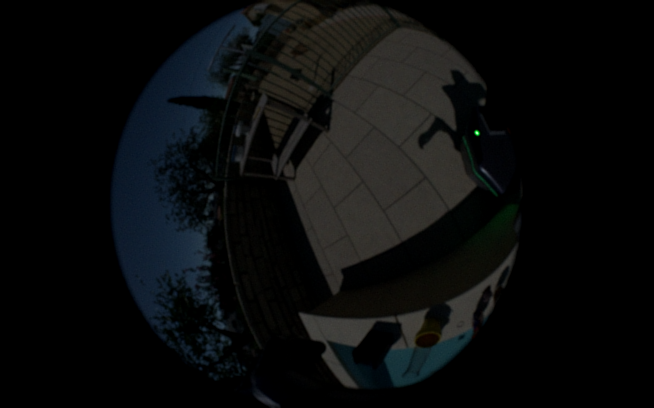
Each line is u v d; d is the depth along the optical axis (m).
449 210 0.503
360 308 0.567
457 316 0.116
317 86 1.073
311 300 1.393
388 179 0.835
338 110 1.174
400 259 0.736
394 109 0.732
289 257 1.618
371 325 0.371
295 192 1.771
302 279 1.531
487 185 0.227
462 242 0.410
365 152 0.972
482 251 0.195
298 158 1.735
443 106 0.424
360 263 0.989
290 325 1.010
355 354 0.246
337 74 1.147
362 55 0.819
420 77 0.473
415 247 0.663
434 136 0.541
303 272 1.583
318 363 0.752
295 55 2.164
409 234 0.706
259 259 1.357
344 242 1.131
